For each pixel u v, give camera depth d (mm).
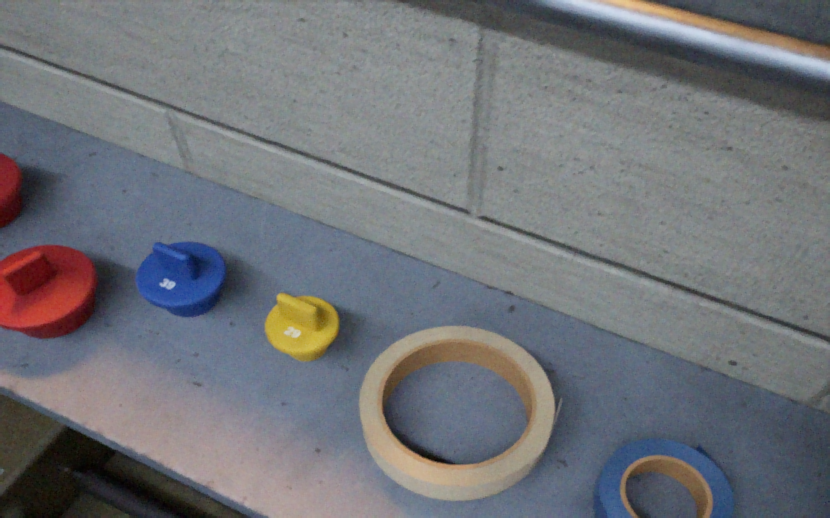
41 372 468
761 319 416
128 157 574
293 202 534
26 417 807
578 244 434
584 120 364
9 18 515
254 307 495
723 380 464
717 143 341
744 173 347
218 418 450
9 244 526
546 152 391
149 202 548
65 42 508
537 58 349
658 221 393
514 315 491
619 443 440
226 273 481
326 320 455
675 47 290
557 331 484
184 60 466
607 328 484
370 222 511
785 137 324
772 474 430
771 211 357
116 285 506
